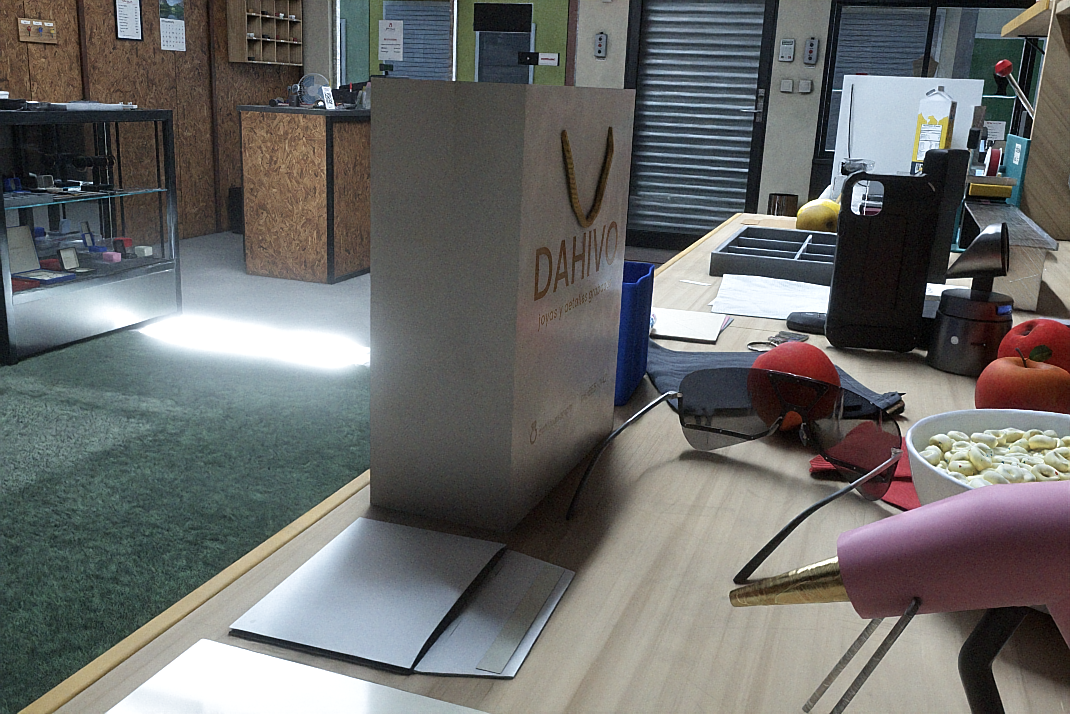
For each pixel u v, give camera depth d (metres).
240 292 5.266
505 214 0.464
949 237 1.221
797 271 1.206
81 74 5.812
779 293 1.128
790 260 1.206
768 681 0.385
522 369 0.489
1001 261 0.803
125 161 6.242
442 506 0.514
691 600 0.444
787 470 0.605
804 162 6.808
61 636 2.003
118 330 4.356
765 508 0.547
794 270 1.207
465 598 0.436
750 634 0.418
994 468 0.473
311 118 5.366
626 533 0.509
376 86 0.473
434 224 0.485
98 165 4.420
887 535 0.304
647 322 0.765
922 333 0.921
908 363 0.866
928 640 0.420
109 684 0.365
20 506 2.574
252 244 5.683
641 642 0.409
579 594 0.445
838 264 0.886
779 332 0.947
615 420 0.682
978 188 1.499
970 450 0.474
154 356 4.014
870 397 0.744
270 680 0.362
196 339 4.291
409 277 0.494
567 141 0.496
